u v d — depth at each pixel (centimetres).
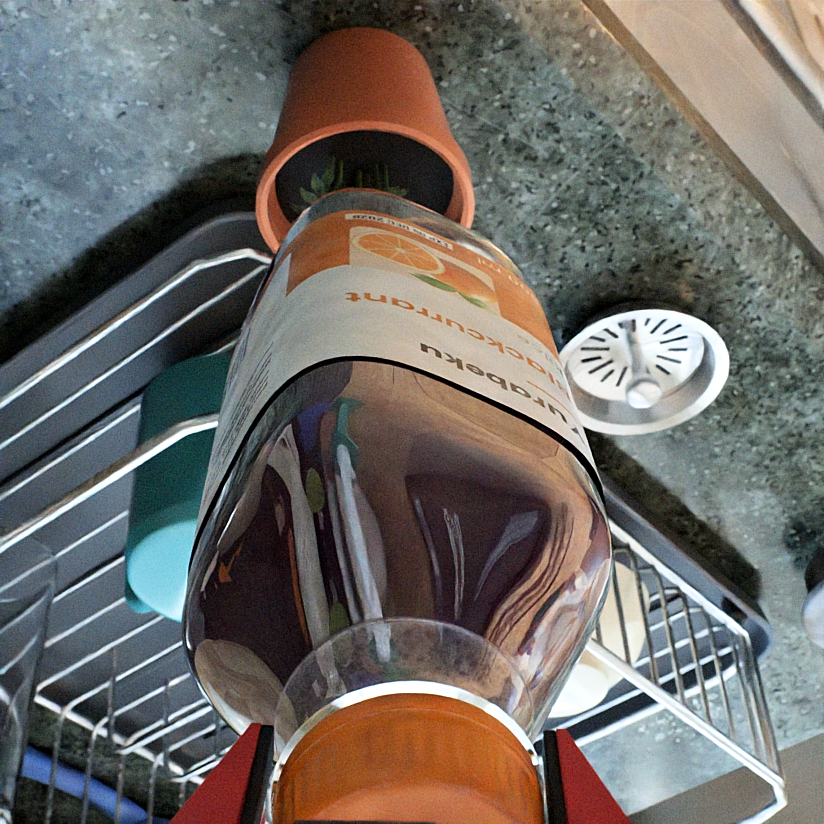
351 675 25.4
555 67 63.6
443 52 62.8
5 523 81.6
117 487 80.1
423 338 31.8
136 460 61.0
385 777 21.5
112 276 68.9
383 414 27.9
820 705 100.0
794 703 99.6
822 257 76.7
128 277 67.5
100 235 68.5
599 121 65.7
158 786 102.2
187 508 64.3
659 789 106.4
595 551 28.4
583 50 63.9
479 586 25.9
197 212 67.0
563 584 27.2
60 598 82.6
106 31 61.2
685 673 94.5
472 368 31.5
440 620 25.0
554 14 62.6
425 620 25.0
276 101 64.0
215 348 72.9
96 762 99.7
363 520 26.2
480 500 27.3
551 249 70.7
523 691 25.6
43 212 67.4
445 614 25.2
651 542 86.0
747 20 83.6
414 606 25.2
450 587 25.6
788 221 74.4
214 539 29.0
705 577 85.6
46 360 73.3
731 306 74.0
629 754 102.9
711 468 82.4
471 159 66.8
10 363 70.8
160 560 65.5
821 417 80.0
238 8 60.8
